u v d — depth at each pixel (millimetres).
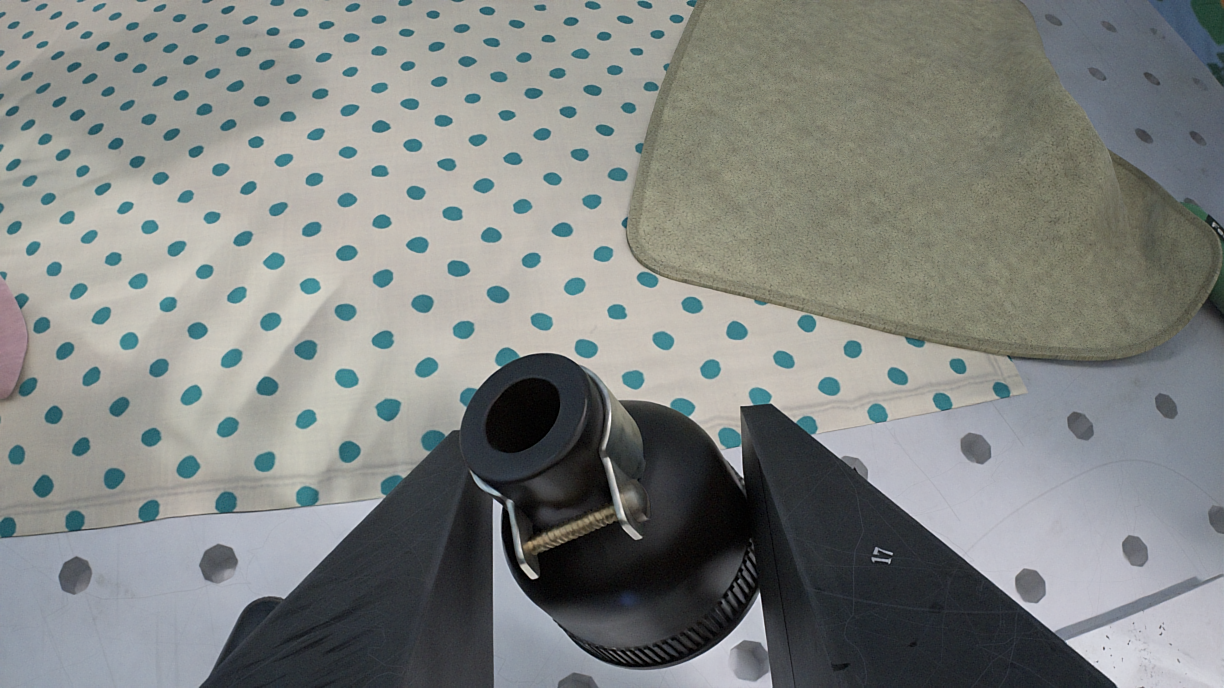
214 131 317
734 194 324
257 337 266
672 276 298
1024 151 338
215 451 242
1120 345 304
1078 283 324
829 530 94
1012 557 255
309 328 271
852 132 355
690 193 321
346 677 75
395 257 291
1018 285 318
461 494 109
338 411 255
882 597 81
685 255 303
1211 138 413
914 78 384
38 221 282
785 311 298
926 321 300
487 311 283
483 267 293
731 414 272
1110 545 261
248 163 309
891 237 322
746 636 233
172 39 349
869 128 358
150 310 267
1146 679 223
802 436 118
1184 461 284
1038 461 276
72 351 253
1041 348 299
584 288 293
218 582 232
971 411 285
